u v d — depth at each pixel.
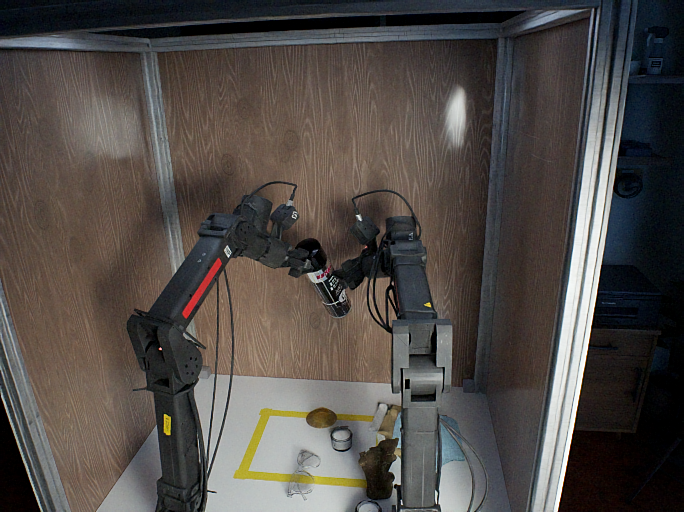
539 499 0.705
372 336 1.374
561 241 0.711
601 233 0.564
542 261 0.812
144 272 1.212
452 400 1.336
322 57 1.141
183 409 0.816
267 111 1.200
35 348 0.847
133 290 1.163
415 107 1.153
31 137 0.828
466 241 1.246
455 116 1.148
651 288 2.078
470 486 1.056
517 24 0.908
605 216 0.557
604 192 0.548
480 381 1.352
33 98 0.829
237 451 1.179
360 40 1.091
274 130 1.214
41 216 0.858
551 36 0.767
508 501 1.014
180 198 1.308
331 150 1.213
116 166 1.084
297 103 1.185
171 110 1.230
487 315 1.283
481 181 1.191
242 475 1.106
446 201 1.219
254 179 1.264
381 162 1.207
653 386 2.407
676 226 2.335
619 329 2.086
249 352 1.445
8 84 0.773
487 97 1.124
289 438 1.217
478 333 1.318
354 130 1.189
